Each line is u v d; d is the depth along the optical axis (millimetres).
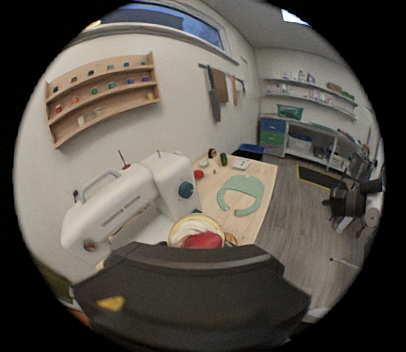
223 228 371
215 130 933
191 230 115
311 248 588
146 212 376
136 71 300
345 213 122
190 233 113
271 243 832
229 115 1063
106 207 155
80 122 208
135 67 266
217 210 443
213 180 610
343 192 140
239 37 766
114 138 369
